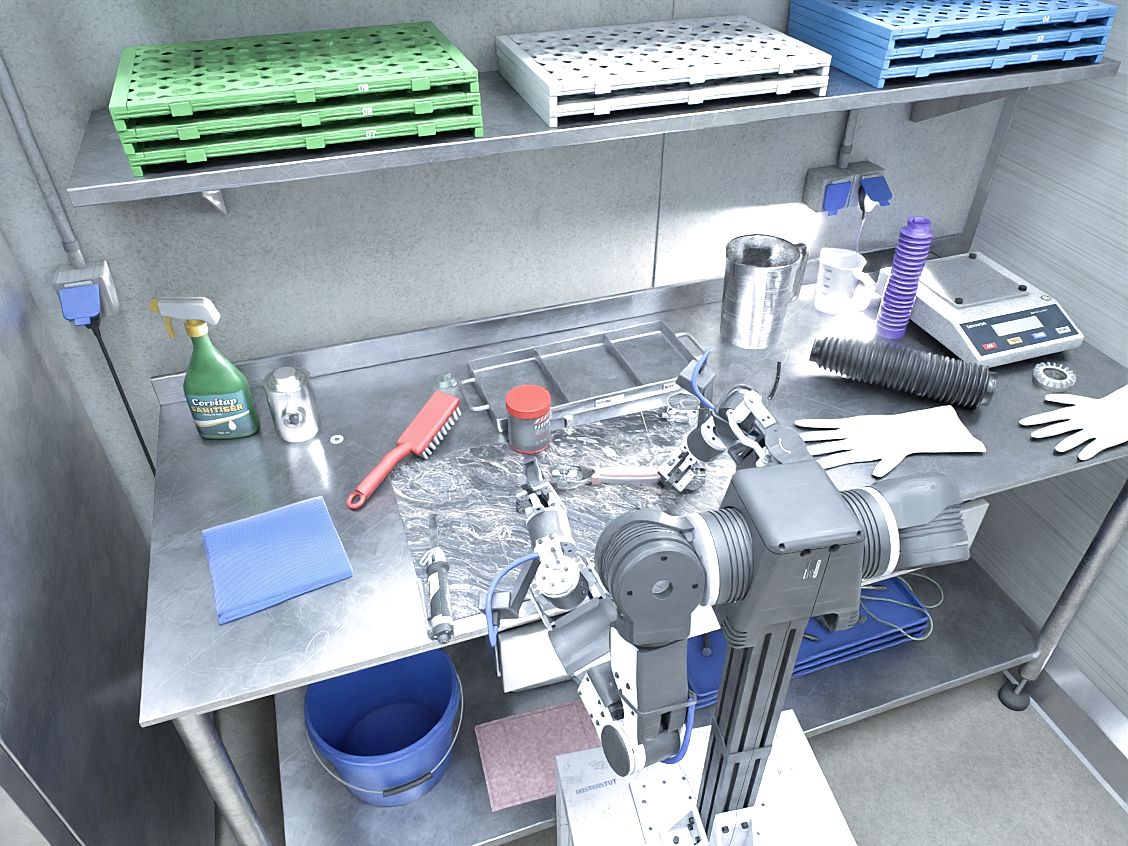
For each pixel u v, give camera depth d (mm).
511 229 1616
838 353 1560
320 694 1626
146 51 1195
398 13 1324
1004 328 1629
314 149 1132
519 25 1395
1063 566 1943
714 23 1446
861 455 1413
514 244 1638
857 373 1559
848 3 1423
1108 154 1625
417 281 1616
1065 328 1644
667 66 1231
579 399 1545
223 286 1495
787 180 1762
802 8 1475
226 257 1465
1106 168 1635
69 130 1269
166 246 1420
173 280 1458
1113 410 1510
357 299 1597
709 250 1804
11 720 942
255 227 1451
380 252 1555
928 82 1366
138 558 1589
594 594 1082
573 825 1353
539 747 1727
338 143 1150
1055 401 1533
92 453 1446
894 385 1537
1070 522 1898
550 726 1765
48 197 1292
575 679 989
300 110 1077
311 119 1078
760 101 1290
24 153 1268
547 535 1075
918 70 1340
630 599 823
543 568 1043
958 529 880
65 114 1255
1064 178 1729
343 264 1545
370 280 1582
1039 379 1575
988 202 1932
